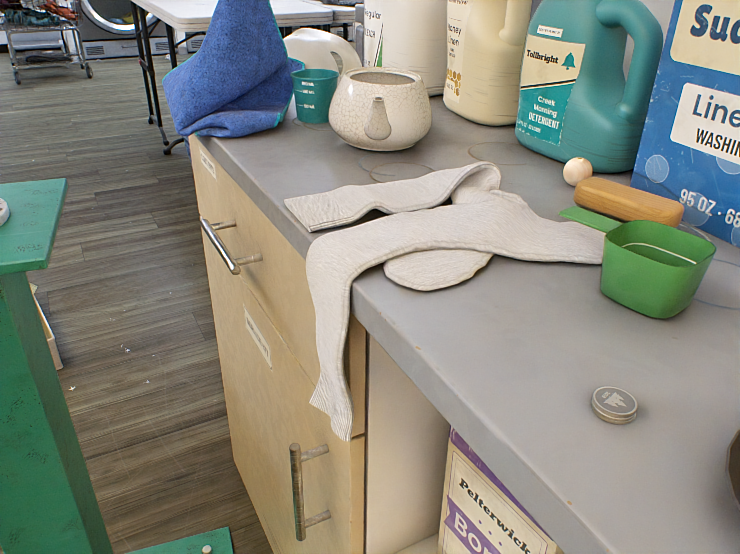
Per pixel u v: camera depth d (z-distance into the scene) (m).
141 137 3.701
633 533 0.280
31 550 0.806
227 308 1.024
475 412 0.351
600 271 0.493
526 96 0.730
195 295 2.143
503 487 0.570
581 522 0.286
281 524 1.027
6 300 0.635
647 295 0.424
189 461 1.483
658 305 0.422
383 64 0.978
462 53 0.836
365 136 0.713
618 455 0.321
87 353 1.847
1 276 0.629
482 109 0.832
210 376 1.762
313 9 2.395
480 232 0.510
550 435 0.333
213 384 1.732
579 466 0.314
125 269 2.296
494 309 0.442
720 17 0.506
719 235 0.547
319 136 0.796
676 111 0.562
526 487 0.320
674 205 0.524
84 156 3.389
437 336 0.412
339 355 0.494
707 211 0.553
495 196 0.560
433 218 0.544
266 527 1.172
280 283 0.698
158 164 3.294
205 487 1.416
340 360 0.495
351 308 0.486
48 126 3.871
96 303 2.089
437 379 0.382
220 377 1.759
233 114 0.778
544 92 0.702
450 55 0.869
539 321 0.429
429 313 0.436
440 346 0.402
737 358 0.395
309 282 0.529
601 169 0.680
